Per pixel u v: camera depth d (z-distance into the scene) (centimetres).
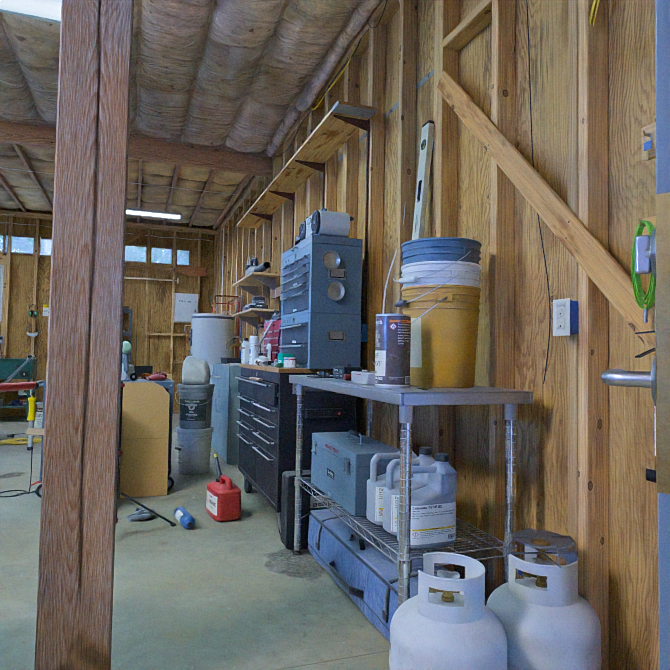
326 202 402.1
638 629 156.6
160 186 682.9
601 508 166.3
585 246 165.7
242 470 391.5
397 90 315.6
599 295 168.6
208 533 309.0
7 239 836.0
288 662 181.4
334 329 307.0
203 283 931.7
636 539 158.2
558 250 191.1
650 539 154.0
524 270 207.5
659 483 54.4
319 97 428.2
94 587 153.5
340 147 402.2
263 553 279.7
